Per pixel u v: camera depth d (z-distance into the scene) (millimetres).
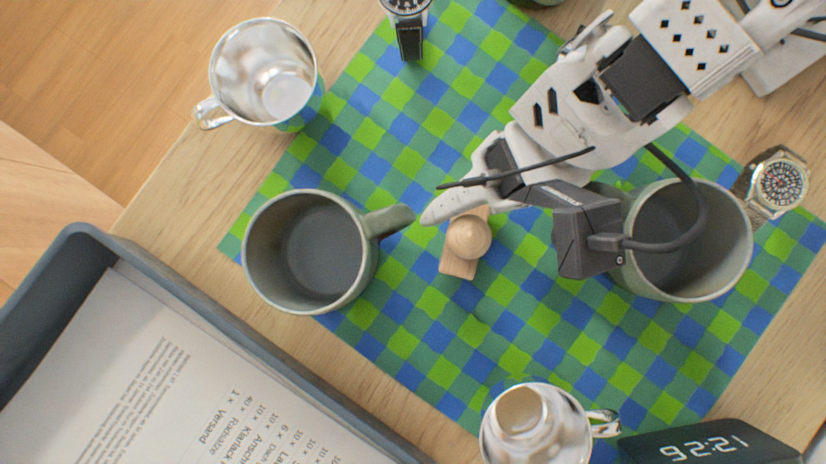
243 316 389
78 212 977
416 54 368
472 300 389
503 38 397
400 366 387
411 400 387
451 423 386
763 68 382
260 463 376
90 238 354
